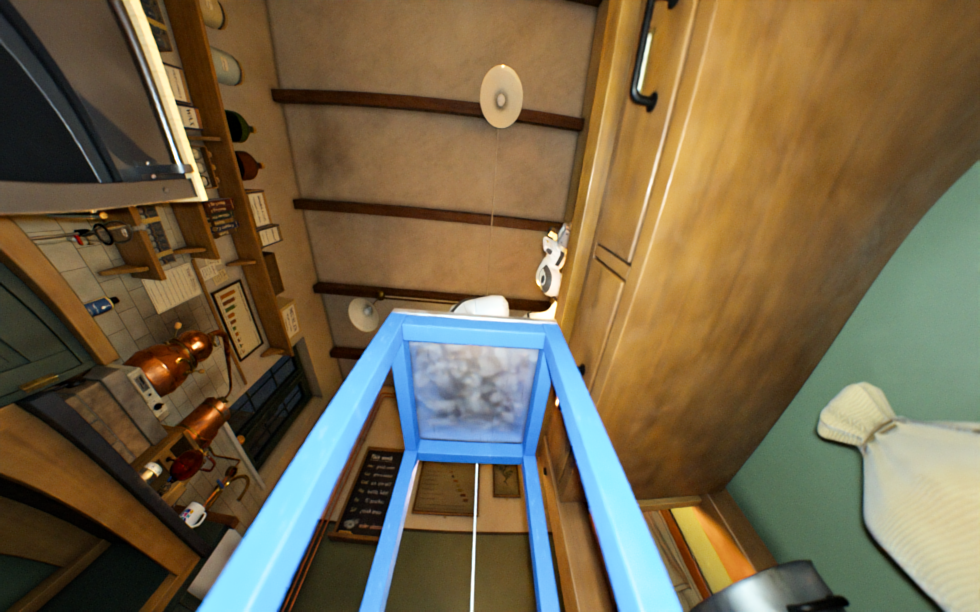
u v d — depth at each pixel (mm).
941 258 304
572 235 526
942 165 268
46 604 770
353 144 2002
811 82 232
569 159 2093
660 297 344
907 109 241
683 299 346
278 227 1735
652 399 432
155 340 1101
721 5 209
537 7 1662
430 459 595
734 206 291
